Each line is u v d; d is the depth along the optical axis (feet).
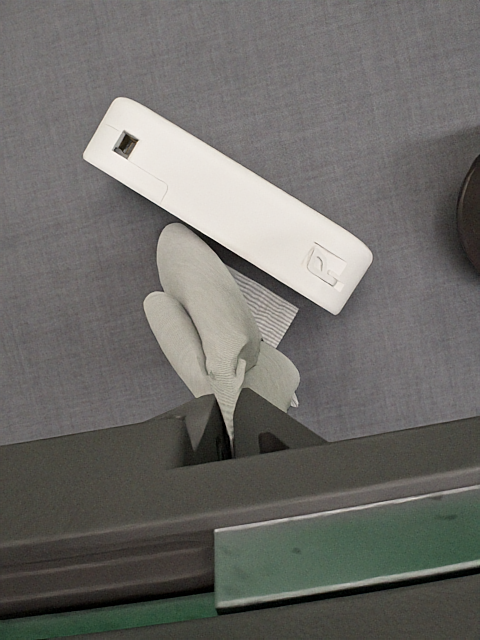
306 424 0.962
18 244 0.974
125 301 0.968
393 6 0.883
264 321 0.943
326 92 0.905
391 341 0.936
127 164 0.723
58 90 0.941
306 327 0.946
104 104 0.937
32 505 0.168
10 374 0.999
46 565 0.178
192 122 0.928
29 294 0.981
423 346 0.933
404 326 0.932
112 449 0.186
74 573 0.176
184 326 0.498
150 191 0.724
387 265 0.925
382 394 0.946
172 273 0.704
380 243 0.922
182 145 0.715
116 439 0.191
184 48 0.917
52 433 1.003
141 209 0.950
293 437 0.287
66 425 0.999
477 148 0.894
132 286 0.964
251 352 0.442
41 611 0.175
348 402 0.952
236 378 0.353
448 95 0.890
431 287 0.922
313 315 0.943
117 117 0.726
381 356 0.940
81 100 0.940
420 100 0.894
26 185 0.962
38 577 0.177
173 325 0.506
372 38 0.891
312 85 0.906
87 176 0.952
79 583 0.172
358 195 0.917
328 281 0.716
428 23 0.881
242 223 0.718
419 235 0.915
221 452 0.285
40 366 0.992
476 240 0.759
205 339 0.425
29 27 0.935
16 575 0.180
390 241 0.920
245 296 0.942
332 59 0.899
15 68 0.944
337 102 0.906
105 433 0.196
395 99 0.897
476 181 0.752
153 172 0.721
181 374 0.457
